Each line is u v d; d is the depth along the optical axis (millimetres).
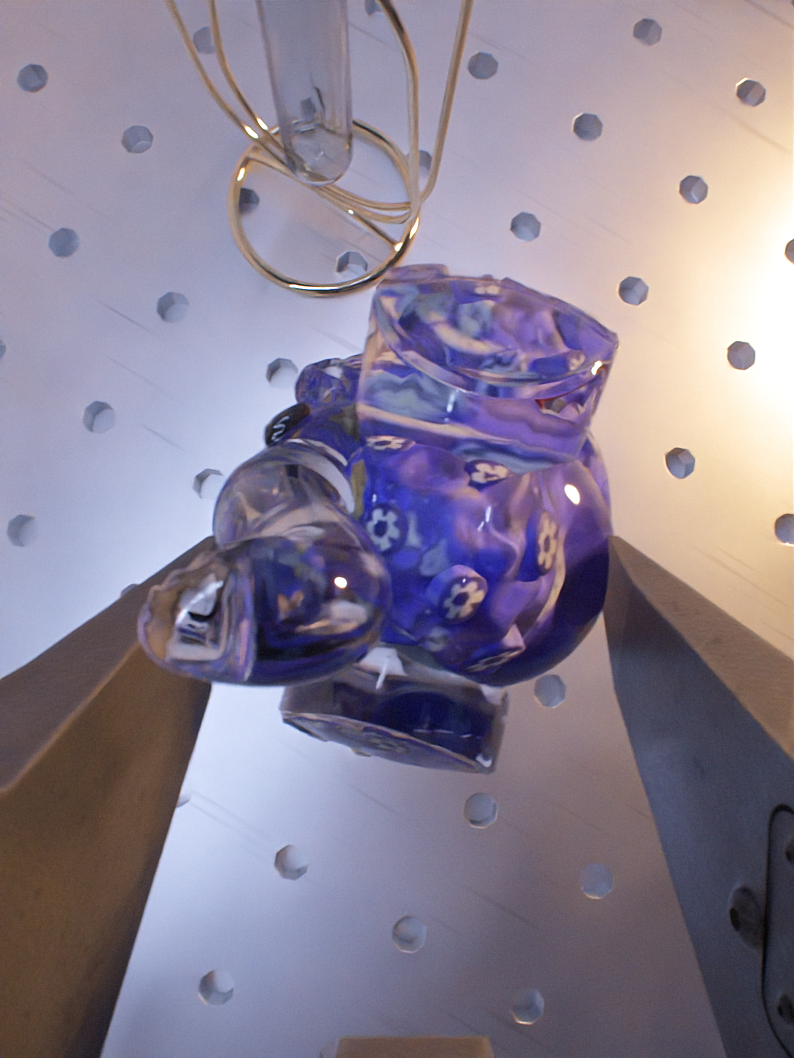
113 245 347
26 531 345
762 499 347
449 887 325
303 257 350
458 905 325
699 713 94
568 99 363
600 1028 322
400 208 320
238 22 360
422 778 329
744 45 370
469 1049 56
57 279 344
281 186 353
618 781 332
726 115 366
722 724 89
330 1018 318
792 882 78
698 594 107
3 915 73
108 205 349
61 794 81
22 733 80
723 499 347
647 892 328
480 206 356
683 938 327
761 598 343
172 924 319
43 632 329
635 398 350
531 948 324
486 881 326
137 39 357
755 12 372
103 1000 94
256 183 353
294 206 352
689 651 95
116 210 349
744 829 86
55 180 349
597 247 356
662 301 355
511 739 332
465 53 363
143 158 352
